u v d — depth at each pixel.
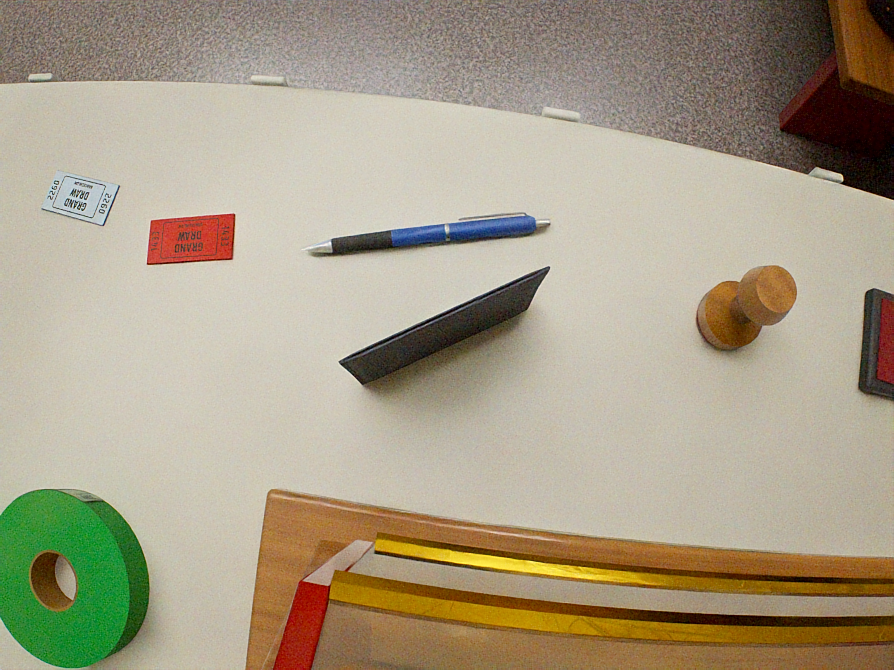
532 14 1.242
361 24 1.238
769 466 0.369
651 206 0.395
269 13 1.245
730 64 1.228
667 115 1.205
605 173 0.398
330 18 1.241
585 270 0.388
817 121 1.132
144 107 0.408
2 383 0.377
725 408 0.375
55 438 0.371
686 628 0.141
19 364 0.379
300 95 0.407
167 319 0.384
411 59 1.223
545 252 0.390
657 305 0.385
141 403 0.375
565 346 0.381
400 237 0.381
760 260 0.390
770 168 0.401
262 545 0.342
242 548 0.362
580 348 0.381
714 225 0.393
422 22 1.238
